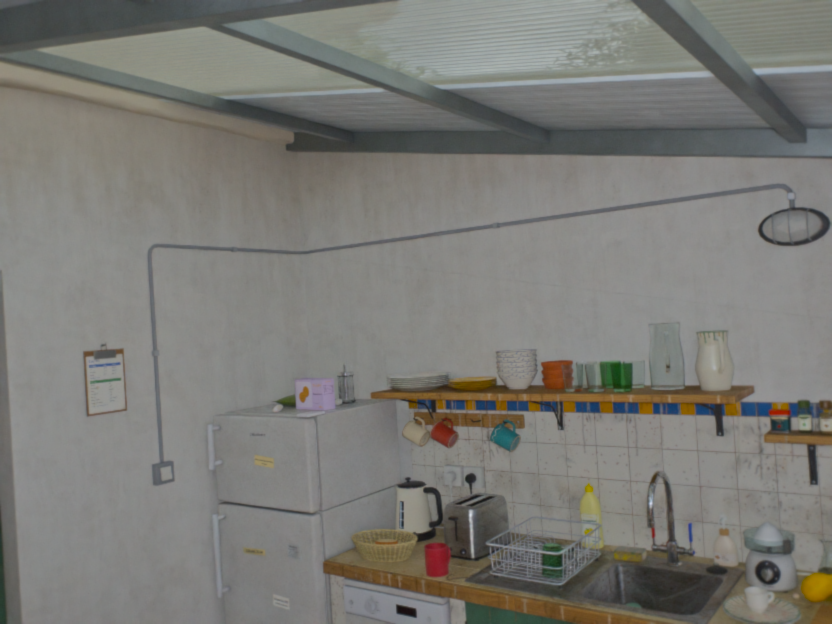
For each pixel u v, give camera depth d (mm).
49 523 2612
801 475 2437
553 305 2937
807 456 2427
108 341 2833
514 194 3022
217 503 3204
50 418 2636
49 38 1659
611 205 2790
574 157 2869
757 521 2518
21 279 2581
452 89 2251
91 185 2812
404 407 3375
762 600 2093
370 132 3346
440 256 3238
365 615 2729
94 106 2840
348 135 3374
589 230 2843
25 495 2551
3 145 2556
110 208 2871
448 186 3204
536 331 2983
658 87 1978
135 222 2956
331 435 2952
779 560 2277
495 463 3099
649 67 1896
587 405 2860
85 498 2724
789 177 2440
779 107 1961
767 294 2489
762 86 1786
